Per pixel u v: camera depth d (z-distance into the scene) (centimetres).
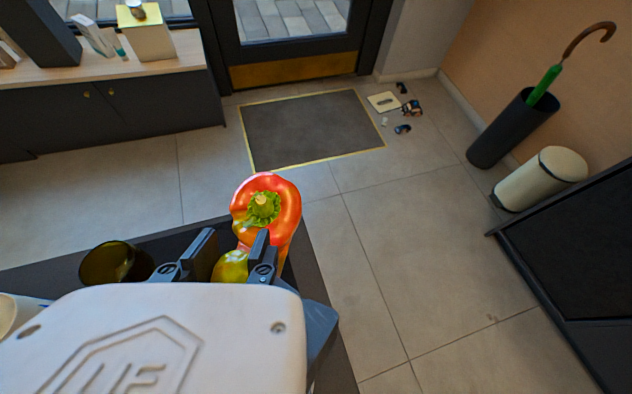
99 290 10.1
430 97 200.2
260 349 7.9
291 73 184.4
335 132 173.8
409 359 114.1
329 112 182.4
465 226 148.3
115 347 7.9
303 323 9.4
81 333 8.3
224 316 9.0
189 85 136.1
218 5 136.1
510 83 158.2
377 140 173.6
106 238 128.4
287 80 188.4
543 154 128.6
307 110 181.6
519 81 153.2
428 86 206.5
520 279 135.9
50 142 139.7
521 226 124.2
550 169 124.7
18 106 120.7
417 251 138.7
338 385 41.2
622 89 115.6
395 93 198.9
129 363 7.3
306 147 165.7
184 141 160.7
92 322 8.7
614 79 117.2
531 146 155.2
